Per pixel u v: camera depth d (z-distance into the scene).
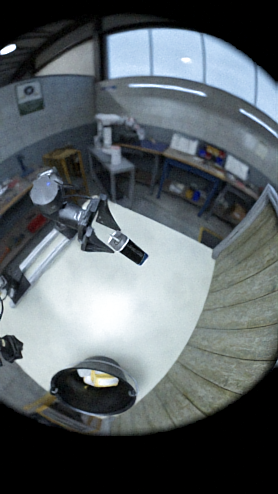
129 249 0.320
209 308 0.444
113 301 0.585
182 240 0.800
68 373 0.224
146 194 2.347
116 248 0.323
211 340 0.258
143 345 0.421
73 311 0.543
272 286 0.135
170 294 0.589
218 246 0.667
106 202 0.297
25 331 0.418
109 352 0.402
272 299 0.108
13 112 0.827
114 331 0.480
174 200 2.240
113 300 0.588
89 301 0.584
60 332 0.458
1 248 1.397
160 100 1.307
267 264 0.203
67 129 1.803
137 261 0.346
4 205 0.967
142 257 0.350
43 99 1.044
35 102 0.983
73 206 0.277
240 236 0.476
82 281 0.654
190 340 0.383
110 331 0.480
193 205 2.158
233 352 0.112
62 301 0.575
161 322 0.495
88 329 0.484
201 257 0.709
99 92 1.595
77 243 0.811
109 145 1.380
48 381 0.211
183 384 0.138
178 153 1.619
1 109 0.638
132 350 0.407
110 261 0.731
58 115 1.467
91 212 0.264
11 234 1.563
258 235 0.314
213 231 1.767
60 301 0.574
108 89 1.479
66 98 1.329
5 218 1.572
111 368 0.252
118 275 0.677
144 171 2.500
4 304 0.497
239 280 0.339
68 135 1.905
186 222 1.904
